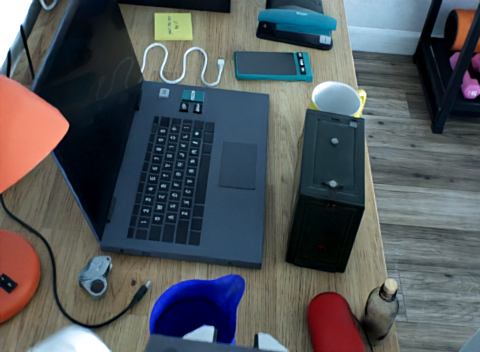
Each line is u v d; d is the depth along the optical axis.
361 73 2.311
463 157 2.041
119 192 0.841
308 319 0.723
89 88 0.776
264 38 1.131
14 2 0.381
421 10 2.286
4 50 0.370
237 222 0.820
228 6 1.173
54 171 0.881
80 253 0.789
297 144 0.952
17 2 0.387
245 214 0.830
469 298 1.669
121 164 0.877
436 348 1.561
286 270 0.793
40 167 0.884
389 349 0.728
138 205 0.826
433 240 1.796
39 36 1.093
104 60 0.834
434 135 2.104
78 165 0.727
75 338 0.111
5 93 0.482
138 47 1.091
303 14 1.105
